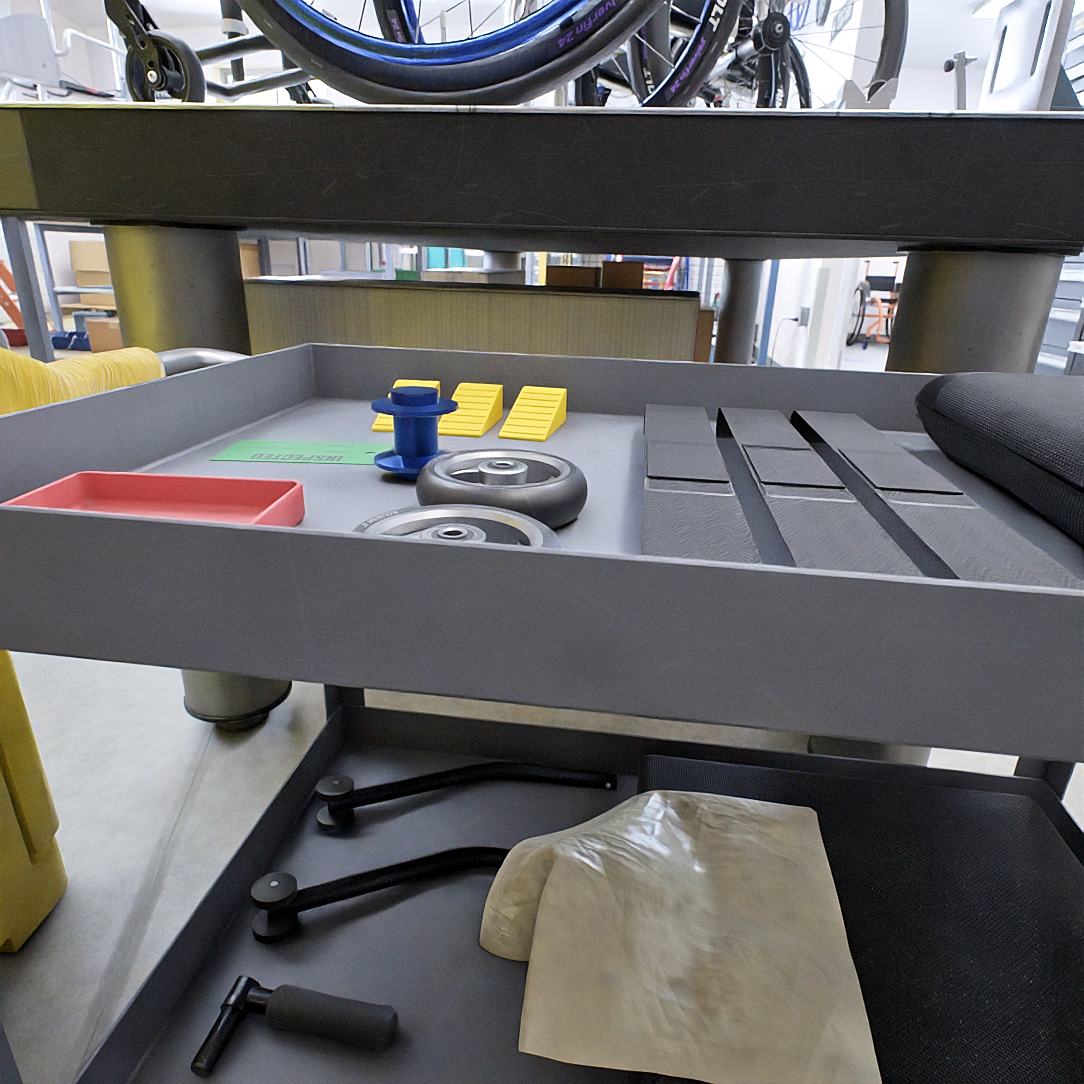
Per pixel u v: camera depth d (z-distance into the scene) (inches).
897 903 24.24
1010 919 23.57
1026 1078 18.88
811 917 23.22
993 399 19.13
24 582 10.14
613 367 26.92
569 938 21.30
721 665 9.15
